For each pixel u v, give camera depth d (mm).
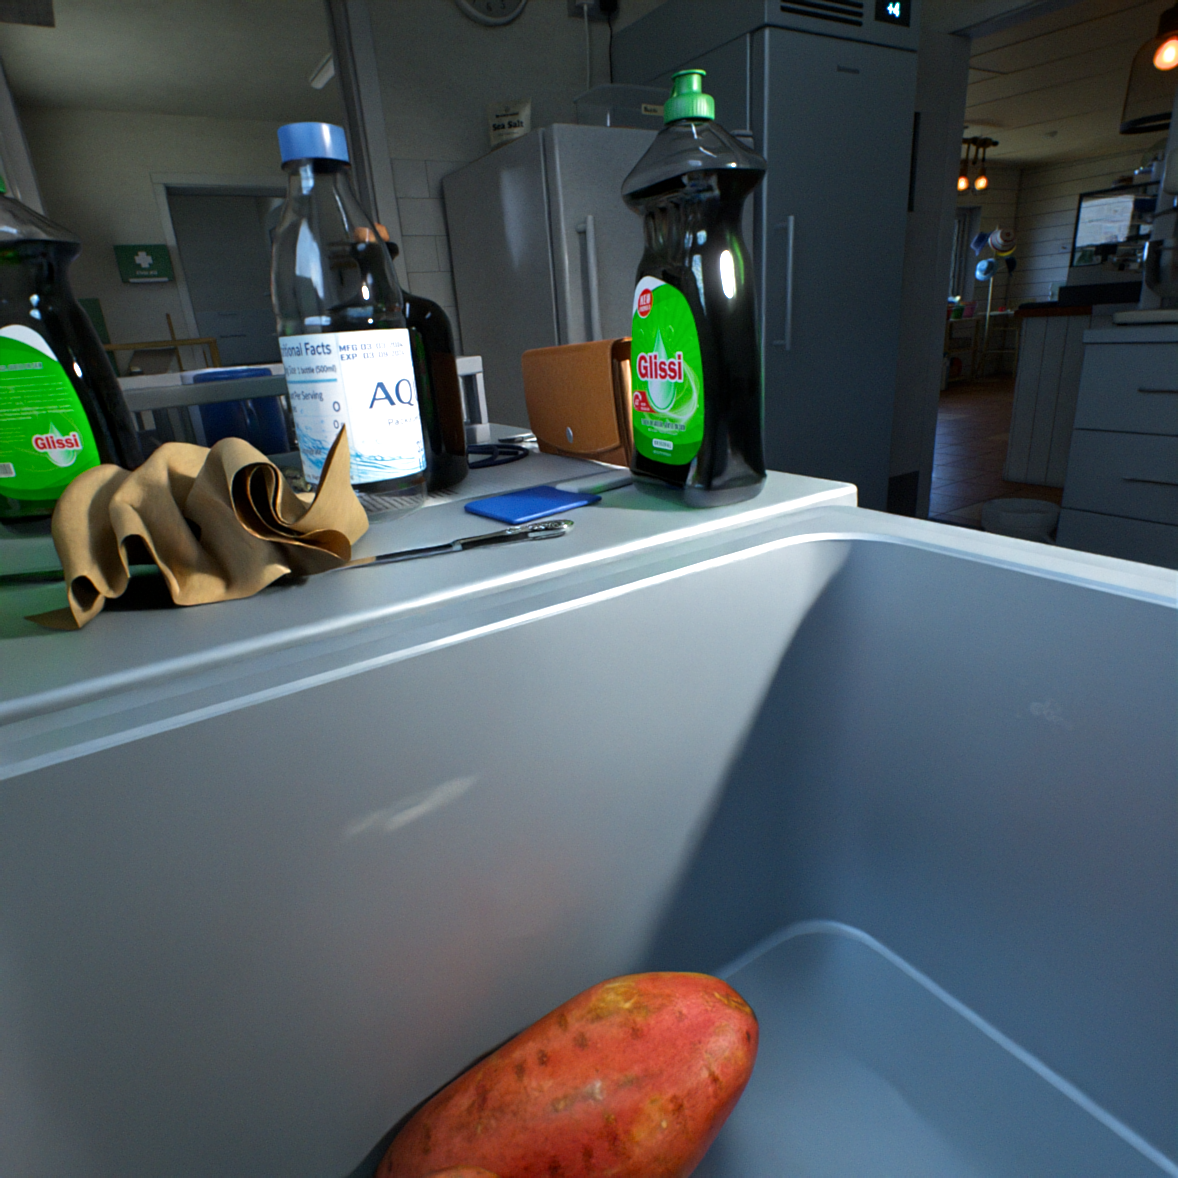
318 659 317
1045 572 357
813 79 1909
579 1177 325
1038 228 8595
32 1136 274
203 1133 317
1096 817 358
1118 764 345
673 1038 351
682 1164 330
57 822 262
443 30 2047
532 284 1832
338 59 2000
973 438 5397
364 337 487
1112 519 2231
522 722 359
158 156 4319
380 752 323
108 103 4024
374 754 321
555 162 1628
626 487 591
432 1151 340
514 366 2016
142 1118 301
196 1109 313
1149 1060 361
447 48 2064
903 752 448
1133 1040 365
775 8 1799
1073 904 377
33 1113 274
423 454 552
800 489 543
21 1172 272
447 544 456
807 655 458
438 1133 344
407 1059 366
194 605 394
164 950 292
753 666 438
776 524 459
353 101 1986
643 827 418
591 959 419
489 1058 367
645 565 405
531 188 1732
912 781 446
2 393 536
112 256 4324
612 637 377
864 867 491
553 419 711
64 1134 284
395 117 2038
